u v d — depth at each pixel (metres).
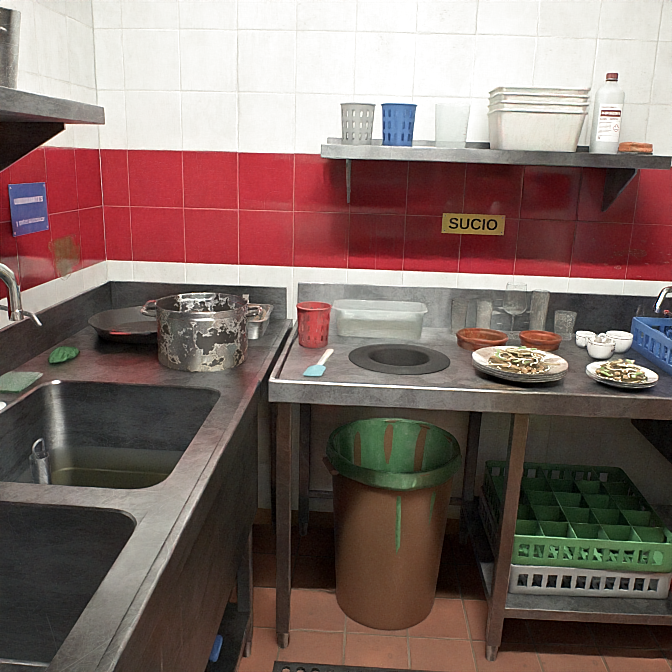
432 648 1.953
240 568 1.806
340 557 2.050
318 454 2.509
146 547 0.950
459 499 2.460
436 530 1.965
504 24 2.066
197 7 2.106
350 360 1.906
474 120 2.150
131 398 1.652
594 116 2.003
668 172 2.157
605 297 2.263
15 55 1.272
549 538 1.856
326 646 1.950
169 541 0.943
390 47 2.105
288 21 2.101
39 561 1.088
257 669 1.851
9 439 1.478
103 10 2.124
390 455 2.251
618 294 2.267
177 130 2.215
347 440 2.151
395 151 1.902
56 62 1.904
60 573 1.092
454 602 2.165
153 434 1.673
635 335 2.162
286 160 2.220
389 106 1.949
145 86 2.182
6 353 1.675
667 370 1.873
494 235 2.248
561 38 2.067
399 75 2.126
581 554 1.932
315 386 1.666
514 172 2.188
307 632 2.007
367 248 2.286
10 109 1.079
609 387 1.742
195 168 2.246
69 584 1.096
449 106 2.143
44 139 1.409
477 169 2.192
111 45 2.152
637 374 1.730
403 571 1.951
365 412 2.451
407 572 1.956
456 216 2.234
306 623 2.047
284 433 1.739
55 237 1.955
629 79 2.087
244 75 2.154
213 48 2.137
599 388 1.732
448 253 2.274
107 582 0.867
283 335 2.130
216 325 1.714
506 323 2.309
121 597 0.839
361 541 1.947
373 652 1.931
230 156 2.228
